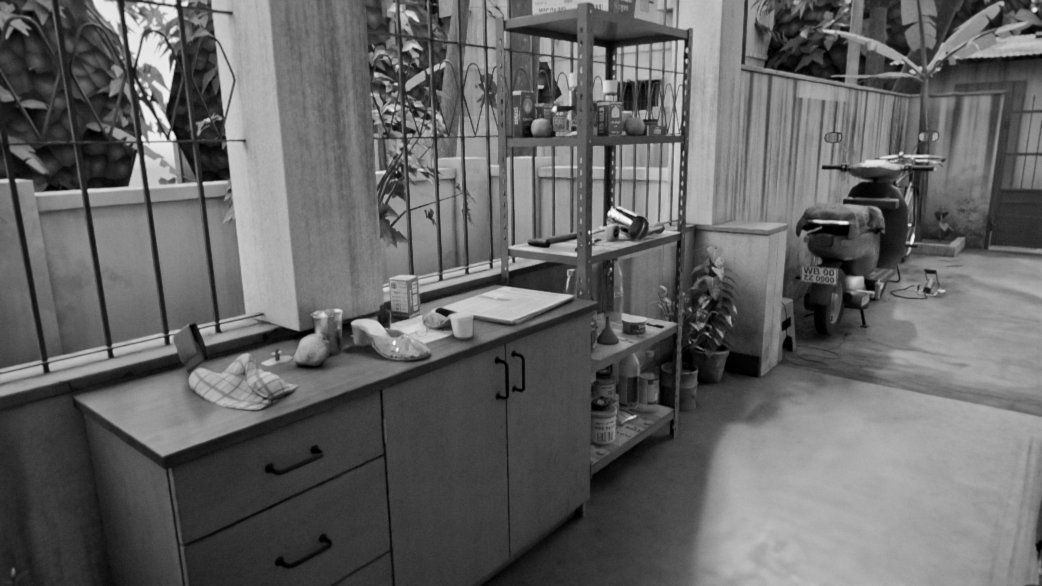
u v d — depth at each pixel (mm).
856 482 2421
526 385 1860
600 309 2936
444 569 1693
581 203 2086
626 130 2339
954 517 2190
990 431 2809
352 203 1740
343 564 1437
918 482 2413
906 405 3093
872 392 3255
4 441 1304
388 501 1518
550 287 2629
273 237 1665
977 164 6999
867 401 3147
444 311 1866
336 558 1420
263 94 1578
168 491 1146
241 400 1325
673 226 3480
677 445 2738
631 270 3102
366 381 1419
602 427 2464
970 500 2289
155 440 1154
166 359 1511
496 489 1816
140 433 1183
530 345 1850
